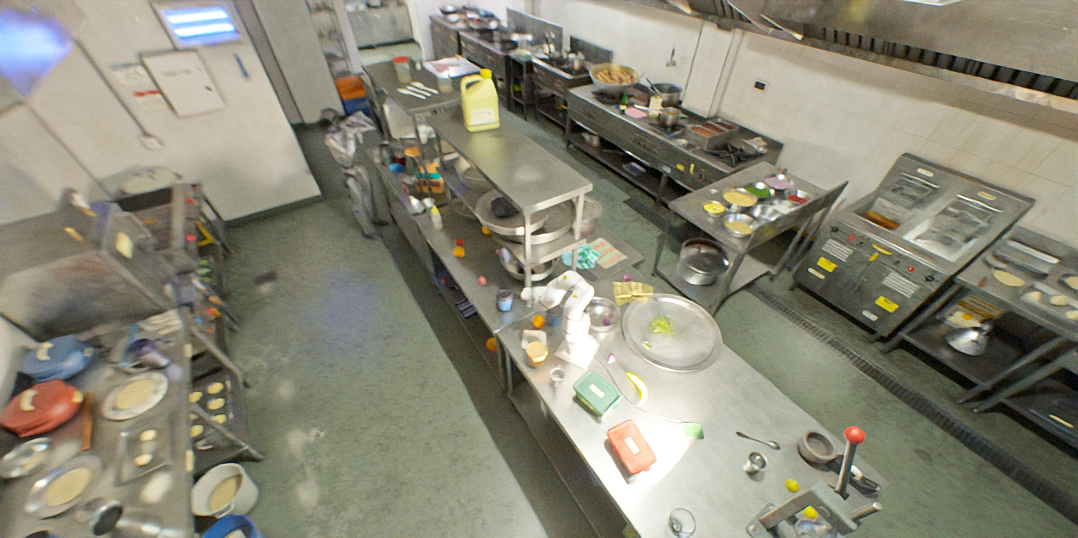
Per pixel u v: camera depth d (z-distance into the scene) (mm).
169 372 2041
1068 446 2610
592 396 1807
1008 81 2409
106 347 2154
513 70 6178
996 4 1892
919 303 2768
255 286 3678
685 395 1901
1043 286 2435
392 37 9108
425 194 3227
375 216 4286
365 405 2825
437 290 3555
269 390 2911
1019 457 2560
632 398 1890
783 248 4049
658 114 4483
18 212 2457
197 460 2343
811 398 2859
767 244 4095
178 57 3190
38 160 2859
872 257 2860
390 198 4715
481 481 2462
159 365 2033
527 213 1838
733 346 3184
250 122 3835
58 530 1539
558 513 2335
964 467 2517
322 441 2642
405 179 2981
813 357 3108
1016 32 1875
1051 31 1792
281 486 2443
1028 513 2331
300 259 3940
